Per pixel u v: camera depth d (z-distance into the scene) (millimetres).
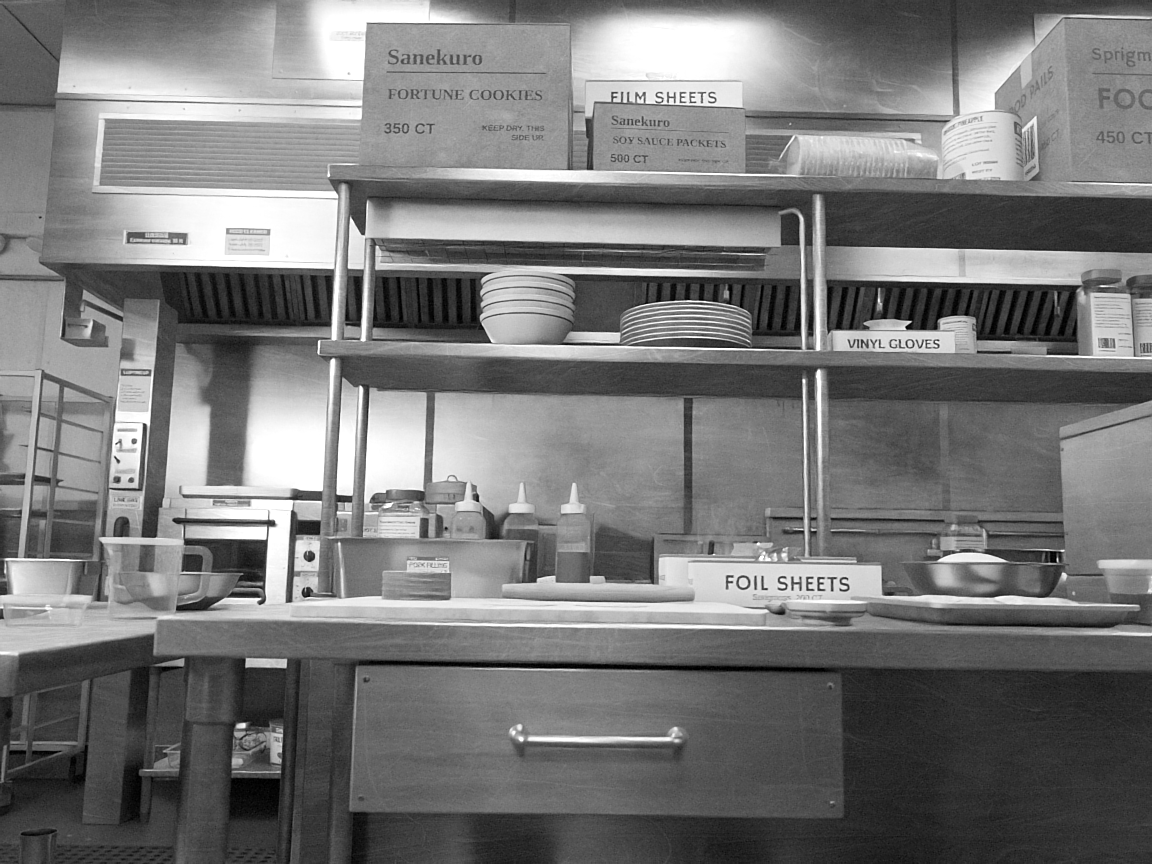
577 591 1344
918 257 3617
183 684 4565
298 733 1766
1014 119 2039
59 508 4666
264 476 4702
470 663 1533
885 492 4753
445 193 1967
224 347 4782
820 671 1039
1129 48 1975
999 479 4773
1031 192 1926
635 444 4760
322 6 3697
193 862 1012
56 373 4752
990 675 1799
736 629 1026
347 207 1914
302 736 1765
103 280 3986
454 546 1553
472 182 1909
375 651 1015
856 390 2112
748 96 3688
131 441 3876
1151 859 1761
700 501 4729
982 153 2022
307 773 1751
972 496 4759
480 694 1021
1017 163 2028
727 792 1013
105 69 3650
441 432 4748
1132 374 1904
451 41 1960
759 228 1996
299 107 3646
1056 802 1771
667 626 1026
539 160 1923
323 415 4748
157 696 3818
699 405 4792
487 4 3716
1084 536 1616
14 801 3874
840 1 3747
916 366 1875
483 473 4726
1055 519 4626
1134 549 1474
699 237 1991
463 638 1018
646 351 1867
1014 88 2191
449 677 1023
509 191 1951
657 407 4787
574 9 3721
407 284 4566
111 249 3559
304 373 4773
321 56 3671
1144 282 2052
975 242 2201
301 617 1055
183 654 1011
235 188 3597
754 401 4800
